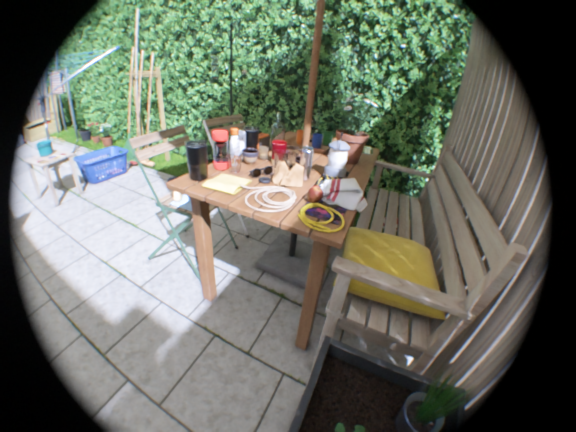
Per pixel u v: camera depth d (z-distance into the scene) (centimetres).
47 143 201.6
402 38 177.9
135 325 119.4
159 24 271.3
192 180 102.3
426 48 176.8
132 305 129.4
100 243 170.7
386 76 201.9
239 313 132.9
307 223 78.9
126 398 88.6
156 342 113.0
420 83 191.3
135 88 297.6
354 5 183.8
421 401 53.6
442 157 154.4
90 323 115.4
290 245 164.7
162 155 340.7
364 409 58.1
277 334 123.9
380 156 230.8
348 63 204.8
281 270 155.9
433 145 202.8
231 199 90.5
